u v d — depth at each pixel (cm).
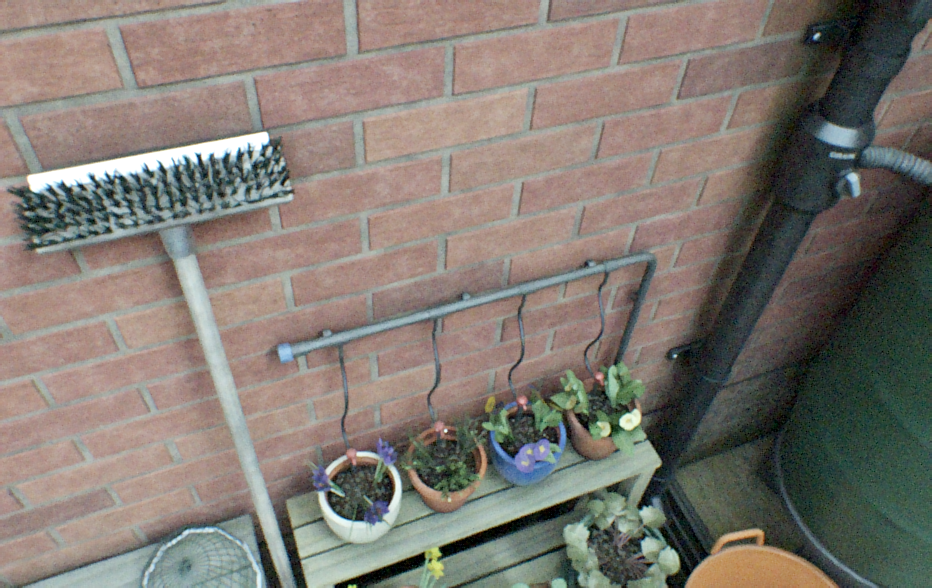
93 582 127.1
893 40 93.8
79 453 108.3
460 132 91.0
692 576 162.4
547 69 89.0
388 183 92.7
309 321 106.0
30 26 64.2
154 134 76.0
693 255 131.7
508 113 91.6
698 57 97.0
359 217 95.4
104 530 125.3
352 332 107.4
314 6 72.5
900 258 130.1
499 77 87.2
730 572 174.2
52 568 127.7
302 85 78.2
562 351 139.1
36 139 71.8
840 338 149.2
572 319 131.9
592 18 86.3
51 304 86.9
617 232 118.1
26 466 106.0
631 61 93.1
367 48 77.9
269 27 72.3
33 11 63.5
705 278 139.1
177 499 126.8
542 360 138.5
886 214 147.3
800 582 169.5
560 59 88.6
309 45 75.2
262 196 79.6
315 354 112.0
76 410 101.3
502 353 131.5
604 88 94.6
